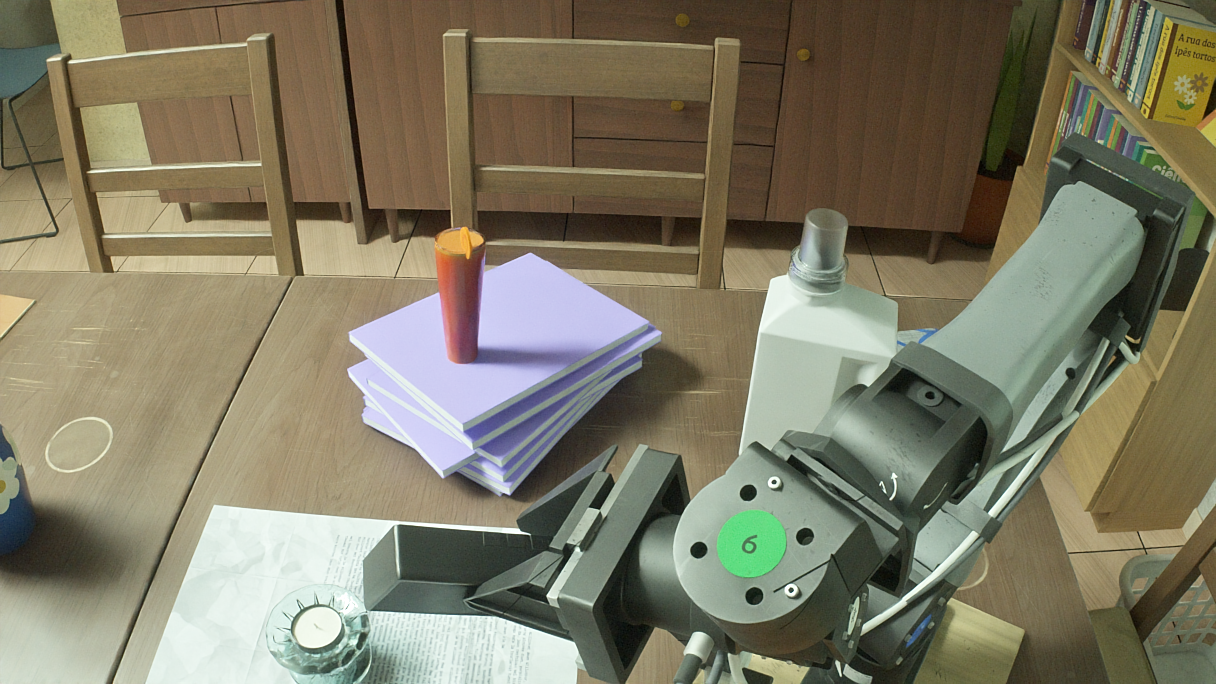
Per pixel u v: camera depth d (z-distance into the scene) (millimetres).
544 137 2197
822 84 2081
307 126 2292
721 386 893
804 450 385
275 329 946
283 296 998
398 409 802
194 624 649
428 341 811
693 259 1343
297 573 697
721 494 337
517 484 771
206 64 1206
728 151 1242
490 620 673
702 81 1198
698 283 1356
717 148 1241
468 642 656
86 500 740
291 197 1338
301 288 1006
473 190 1297
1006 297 431
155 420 828
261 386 873
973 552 502
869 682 577
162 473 773
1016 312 424
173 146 2327
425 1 1977
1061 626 664
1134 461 1548
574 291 900
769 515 326
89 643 621
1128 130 1584
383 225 2539
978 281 2397
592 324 855
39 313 959
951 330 422
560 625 453
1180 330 1352
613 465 806
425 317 842
